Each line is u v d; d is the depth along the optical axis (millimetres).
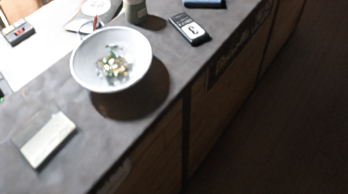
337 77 1552
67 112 505
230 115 1300
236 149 1335
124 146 437
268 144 1327
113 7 954
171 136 773
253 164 1267
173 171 938
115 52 590
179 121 773
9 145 468
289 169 1222
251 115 1462
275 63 1705
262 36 1148
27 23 957
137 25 672
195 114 859
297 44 1796
